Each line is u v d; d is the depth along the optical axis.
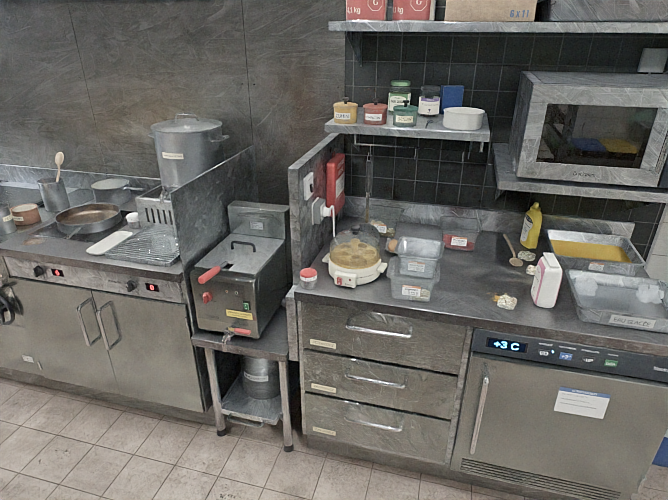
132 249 1.879
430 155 2.039
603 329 1.431
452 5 1.549
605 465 1.584
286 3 1.915
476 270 1.768
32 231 2.089
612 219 1.958
